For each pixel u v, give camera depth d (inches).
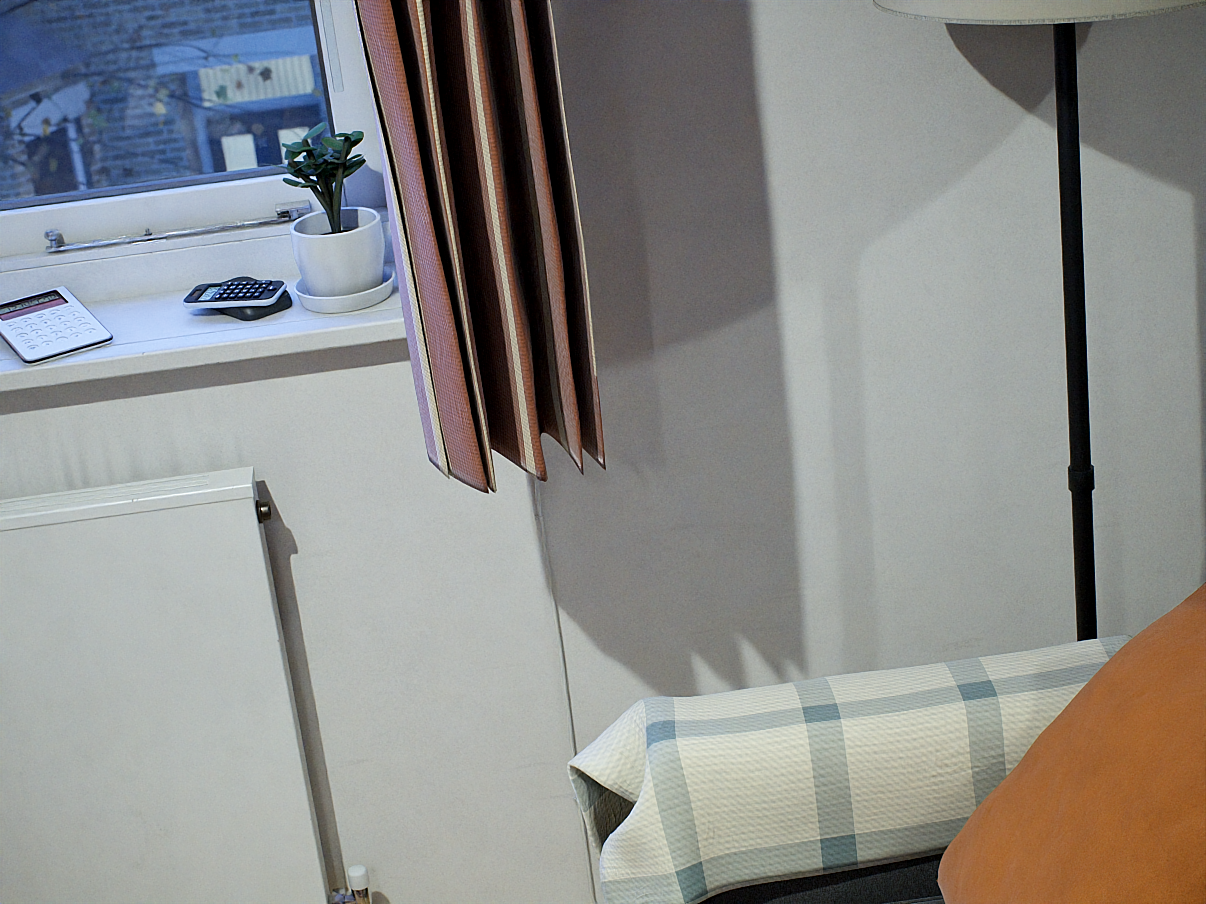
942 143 114.02
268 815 121.01
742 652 122.95
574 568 120.59
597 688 123.10
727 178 113.89
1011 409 119.18
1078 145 106.52
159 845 121.18
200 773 119.89
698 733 101.04
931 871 102.50
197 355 113.51
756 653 123.03
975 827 96.23
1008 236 115.93
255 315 115.37
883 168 114.26
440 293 101.57
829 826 101.10
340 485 118.09
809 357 117.43
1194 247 116.81
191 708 118.57
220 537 115.41
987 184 114.91
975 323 117.41
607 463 118.68
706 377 117.43
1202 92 114.03
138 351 113.47
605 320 116.00
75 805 120.03
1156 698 90.25
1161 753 88.05
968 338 117.67
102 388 115.43
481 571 120.29
